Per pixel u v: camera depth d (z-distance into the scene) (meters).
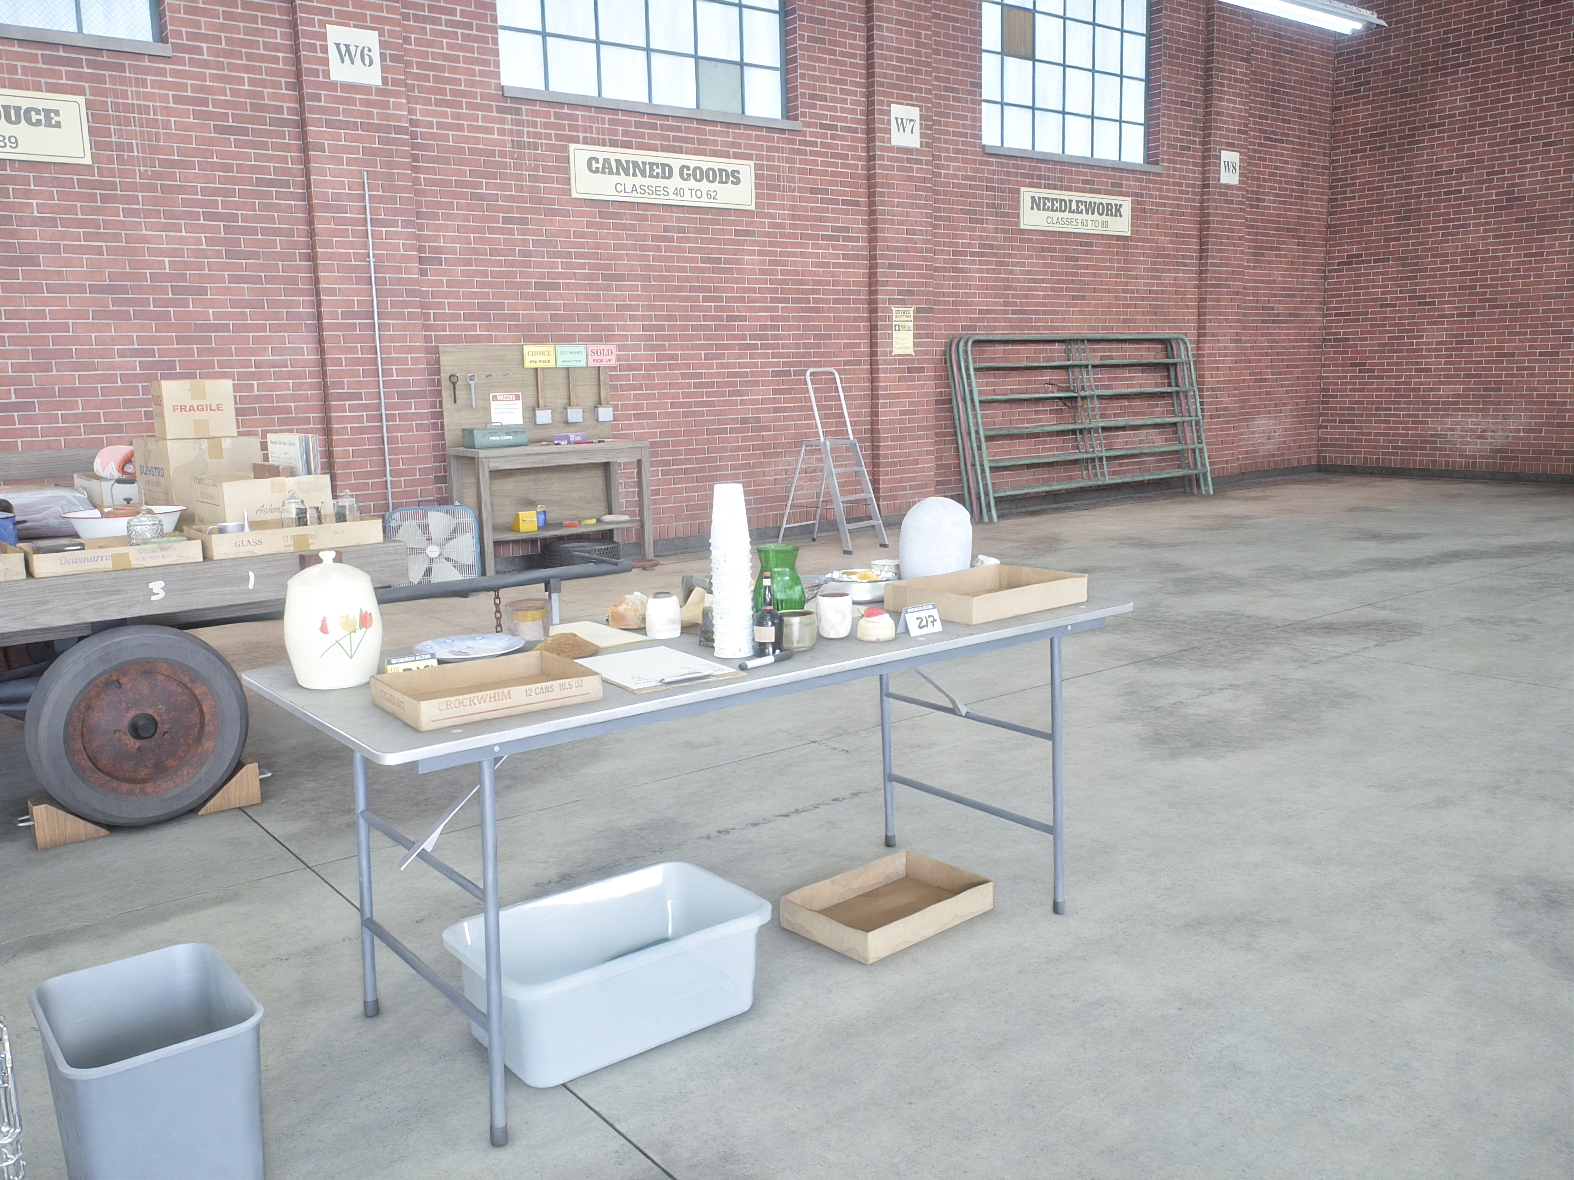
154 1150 1.833
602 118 8.688
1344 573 7.872
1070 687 5.267
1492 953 2.843
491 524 7.942
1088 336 11.609
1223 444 13.306
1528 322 12.720
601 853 3.568
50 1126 2.314
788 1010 2.667
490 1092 2.210
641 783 4.169
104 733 3.793
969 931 3.018
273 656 6.245
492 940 2.166
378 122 7.690
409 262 7.897
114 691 3.807
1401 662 5.557
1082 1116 2.266
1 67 6.592
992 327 11.190
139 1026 2.125
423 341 8.008
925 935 2.981
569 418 8.661
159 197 7.105
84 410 7.007
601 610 7.249
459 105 8.077
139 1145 1.819
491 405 8.356
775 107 9.731
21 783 4.331
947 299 10.832
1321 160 13.976
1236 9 12.607
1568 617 6.408
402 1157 2.196
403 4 7.793
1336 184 14.059
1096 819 3.738
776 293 9.738
